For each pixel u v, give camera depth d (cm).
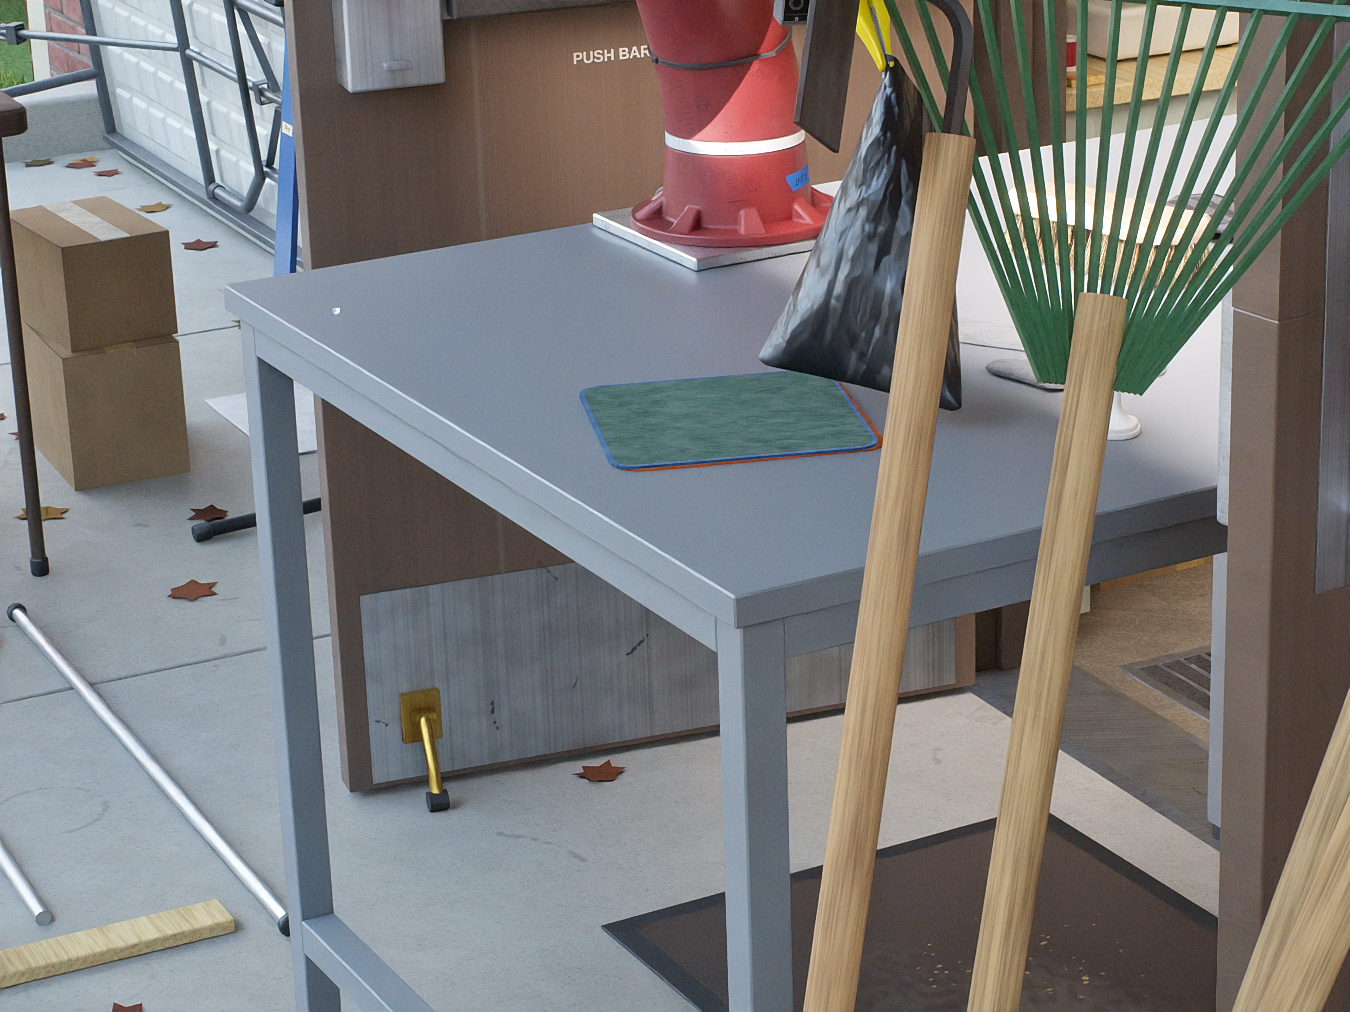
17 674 449.1
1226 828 228.2
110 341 518.7
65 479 526.4
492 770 413.6
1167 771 405.4
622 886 381.3
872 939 365.4
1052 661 177.0
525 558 403.7
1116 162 342.4
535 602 405.9
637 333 289.0
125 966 366.4
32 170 729.7
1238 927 229.4
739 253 309.2
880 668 177.0
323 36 374.9
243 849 394.1
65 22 778.5
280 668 318.2
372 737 404.1
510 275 308.4
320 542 495.1
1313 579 221.0
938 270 176.4
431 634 402.5
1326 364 215.9
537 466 255.6
